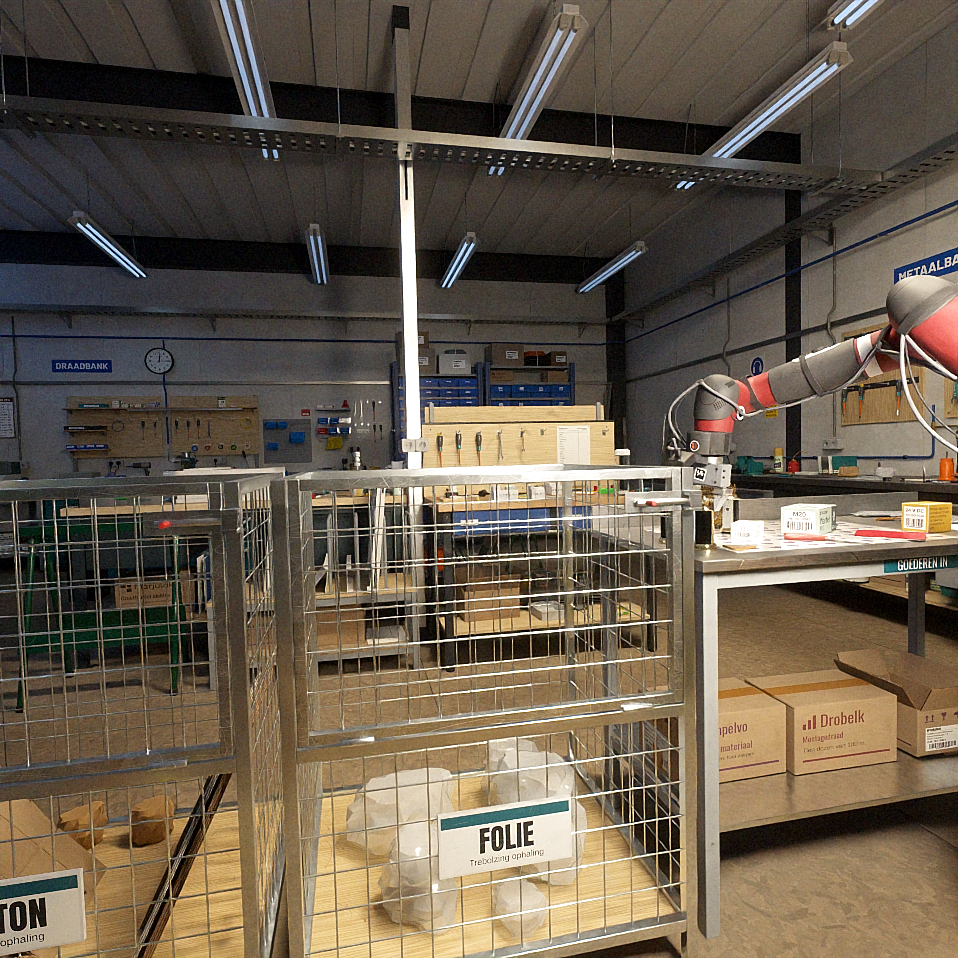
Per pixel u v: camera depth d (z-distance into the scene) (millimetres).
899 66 3974
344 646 3059
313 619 1715
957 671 1707
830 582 4697
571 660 1884
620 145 4613
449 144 3228
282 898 1499
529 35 3686
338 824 1611
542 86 3269
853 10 2806
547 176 5513
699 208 6247
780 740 1557
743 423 5669
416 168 5283
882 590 3600
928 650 3179
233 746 1041
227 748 1033
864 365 1229
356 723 2478
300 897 1070
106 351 6803
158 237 6726
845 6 2779
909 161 3624
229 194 5704
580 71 3997
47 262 6559
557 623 3149
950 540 1459
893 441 4113
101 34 3540
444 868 1122
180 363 6968
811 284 4786
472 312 7662
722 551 1385
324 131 3092
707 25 3614
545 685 2833
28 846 1322
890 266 4090
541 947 1177
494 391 7303
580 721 1170
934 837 1668
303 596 1051
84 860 1411
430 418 3594
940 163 3582
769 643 3359
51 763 986
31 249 6525
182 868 1156
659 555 1447
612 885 1358
